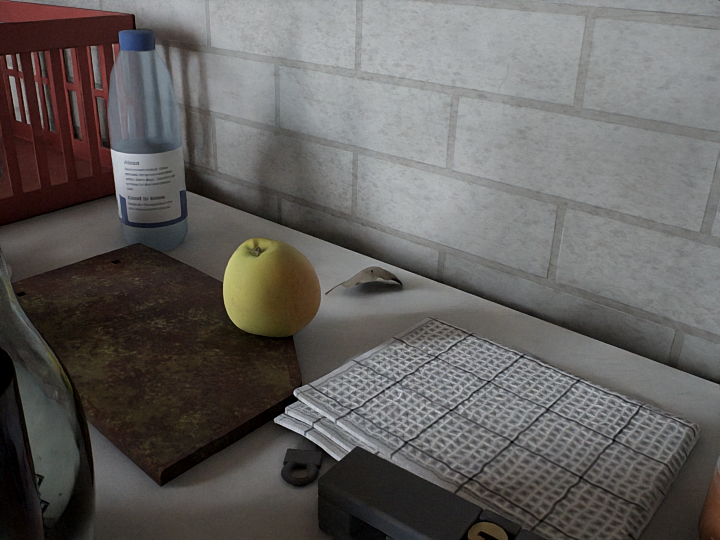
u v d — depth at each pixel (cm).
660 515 37.0
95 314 51.3
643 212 53.1
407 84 63.8
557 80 54.4
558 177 56.9
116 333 49.1
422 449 39.9
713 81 47.2
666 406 46.0
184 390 43.8
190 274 57.9
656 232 53.0
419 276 63.4
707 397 47.1
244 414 42.3
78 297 53.5
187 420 41.5
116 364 45.7
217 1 76.9
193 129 86.8
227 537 34.9
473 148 61.3
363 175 70.7
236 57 77.7
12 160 70.6
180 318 51.4
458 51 59.3
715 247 50.4
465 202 63.6
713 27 46.1
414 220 68.1
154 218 64.8
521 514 35.4
